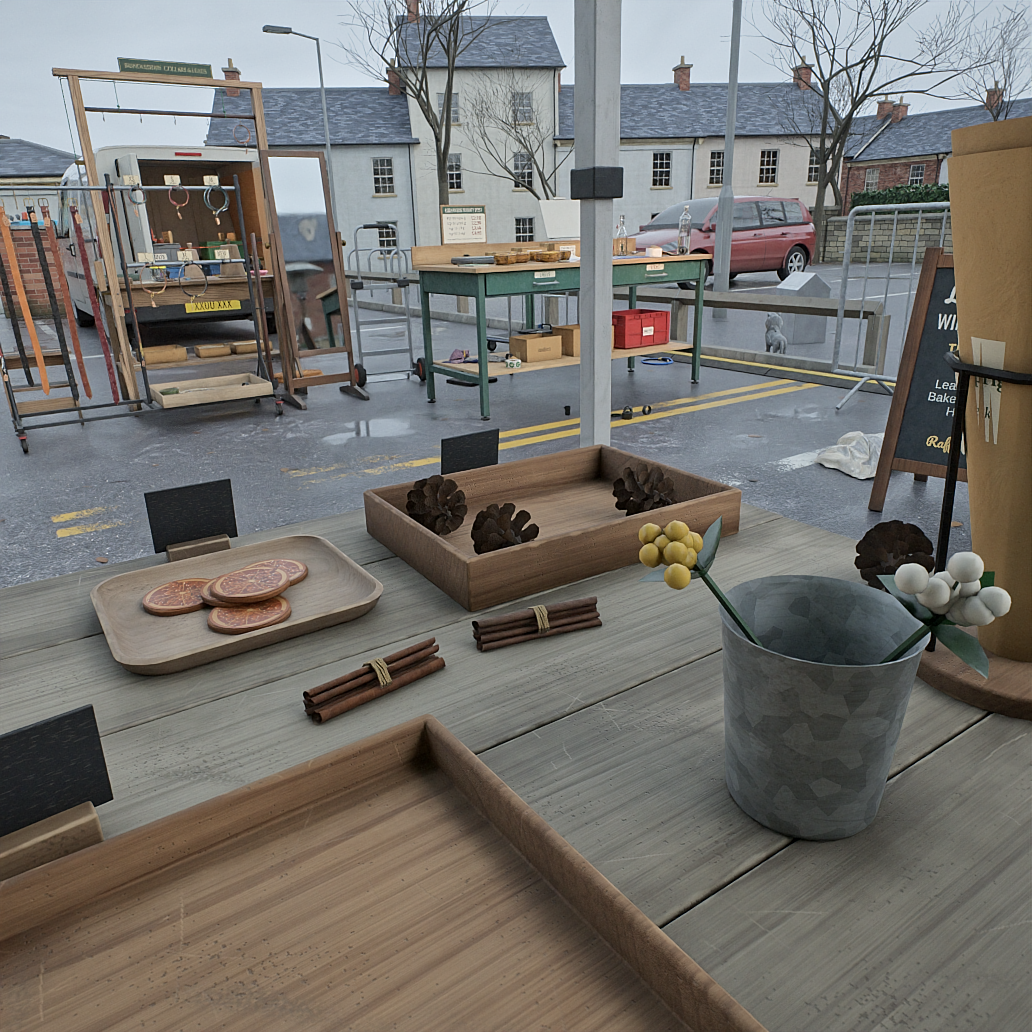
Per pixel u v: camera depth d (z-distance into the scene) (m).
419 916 0.341
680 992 0.290
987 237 0.423
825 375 5.318
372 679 0.512
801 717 0.356
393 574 0.700
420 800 0.411
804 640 0.433
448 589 0.652
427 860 0.372
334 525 0.823
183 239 9.296
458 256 4.955
